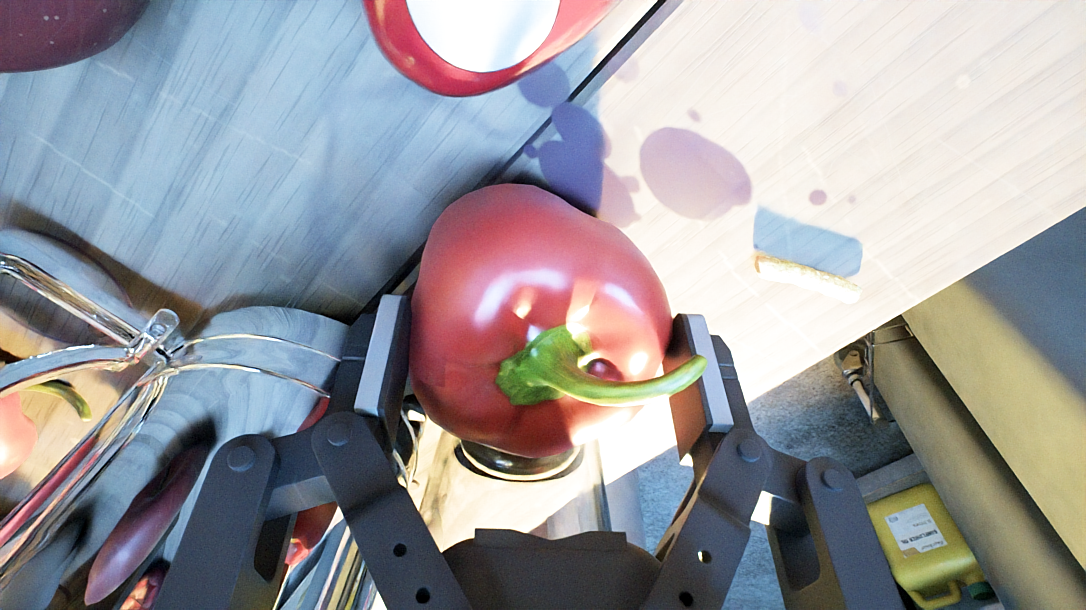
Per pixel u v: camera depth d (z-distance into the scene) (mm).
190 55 165
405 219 198
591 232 145
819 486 122
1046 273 664
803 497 123
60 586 117
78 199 196
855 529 116
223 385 169
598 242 144
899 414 1042
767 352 235
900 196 190
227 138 181
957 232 198
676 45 161
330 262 210
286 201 195
